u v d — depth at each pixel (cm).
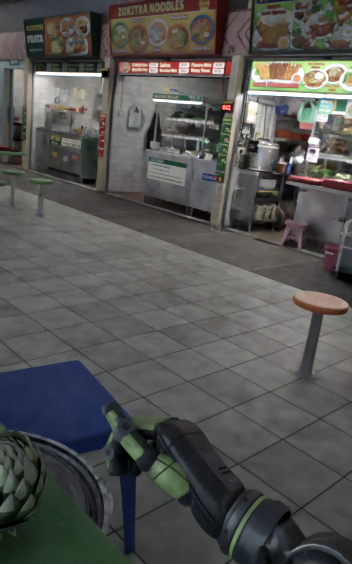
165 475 44.2
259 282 460.9
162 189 814.6
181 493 43.9
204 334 325.9
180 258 510.6
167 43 724.7
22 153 591.2
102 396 152.3
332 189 588.8
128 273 437.0
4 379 154.8
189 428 48.2
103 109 865.9
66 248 493.0
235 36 655.3
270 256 570.6
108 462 48.9
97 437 135.0
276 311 387.9
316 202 636.9
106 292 381.6
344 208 610.5
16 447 55.5
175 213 776.5
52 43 937.7
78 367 168.1
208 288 423.6
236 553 41.8
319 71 586.8
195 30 681.1
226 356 297.5
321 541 40.1
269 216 726.3
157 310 357.8
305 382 277.6
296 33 574.3
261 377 276.8
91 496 83.3
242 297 411.3
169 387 253.5
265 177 743.2
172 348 299.0
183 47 704.3
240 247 597.4
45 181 605.7
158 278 433.7
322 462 208.9
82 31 862.3
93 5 912.0
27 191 808.5
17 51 1067.0
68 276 408.0
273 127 717.8
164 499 176.7
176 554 154.5
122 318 335.0
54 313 328.8
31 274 401.2
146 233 608.2
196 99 744.2
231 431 222.6
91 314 335.0
